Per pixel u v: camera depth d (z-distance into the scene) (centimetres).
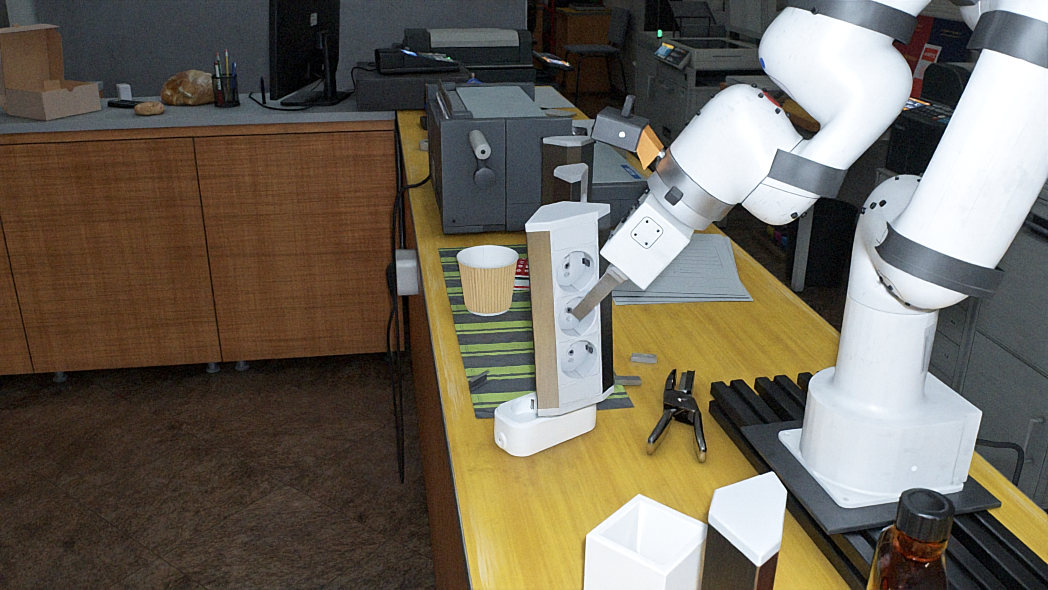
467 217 161.9
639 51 565.7
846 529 76.0
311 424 275.5
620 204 165.7
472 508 86.3
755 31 483.4
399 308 303.6
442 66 284.5
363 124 278.6
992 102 59.4
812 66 69.3
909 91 69.7
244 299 293.6
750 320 128.6
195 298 290.8
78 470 249.9
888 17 67.1
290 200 283.9
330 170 282.4
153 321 291.3
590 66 834.9
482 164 156.8
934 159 62.8
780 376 103.5
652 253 76.4
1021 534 82.2
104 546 218.8
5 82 276.1
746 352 118.8
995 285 64.8
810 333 124.5
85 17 420.5
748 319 129.0
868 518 77.1
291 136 276.5
